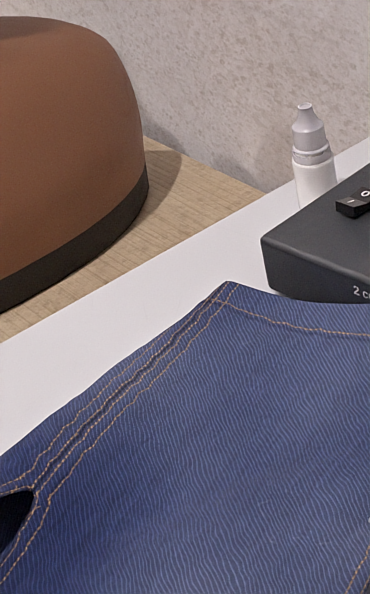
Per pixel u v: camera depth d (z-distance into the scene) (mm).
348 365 630
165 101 1116
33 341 713
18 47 927
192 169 1073
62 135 923
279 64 946
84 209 953
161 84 1107
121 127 970
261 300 682
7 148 898
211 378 643
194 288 726
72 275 971
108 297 735
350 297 651
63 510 577
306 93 936
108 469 592
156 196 1046
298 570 527
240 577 530
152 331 699
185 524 561
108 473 591
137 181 1010
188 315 679
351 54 870
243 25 960
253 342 662
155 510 575
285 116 973
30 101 909
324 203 701
